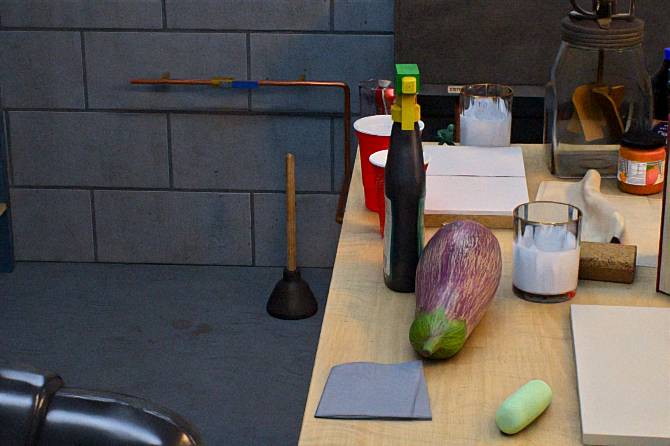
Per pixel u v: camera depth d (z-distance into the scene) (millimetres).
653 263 1894
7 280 4153
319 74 4034
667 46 3446
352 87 4040
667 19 3425
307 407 1525
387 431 1476
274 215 4180
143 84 4080
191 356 3679
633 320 1697
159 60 4054
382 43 3993
